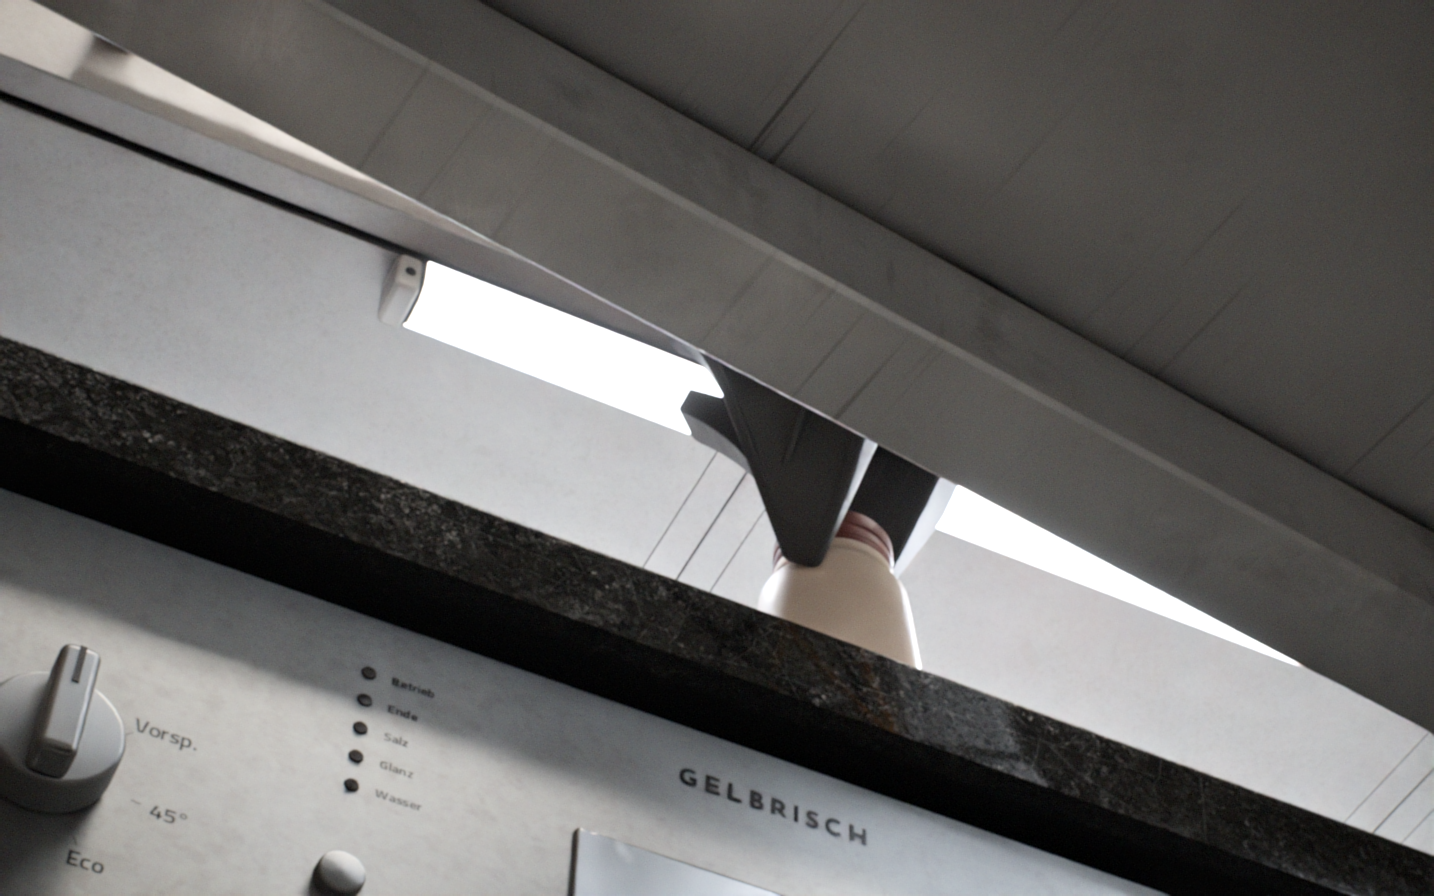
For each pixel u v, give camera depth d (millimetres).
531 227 661
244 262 1281
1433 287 716
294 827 668
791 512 877
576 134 648
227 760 673
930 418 697
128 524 719
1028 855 779
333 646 715
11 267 1285
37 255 1280
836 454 883
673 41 672
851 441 876
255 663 699
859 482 881
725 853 727
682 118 680
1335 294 718
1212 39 670
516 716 727
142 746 664
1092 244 709
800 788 756
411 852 679
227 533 721
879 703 771
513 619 739
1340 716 1462
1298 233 706
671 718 762
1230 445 732
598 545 1391
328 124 643
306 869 661
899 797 782
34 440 701
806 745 769
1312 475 748
